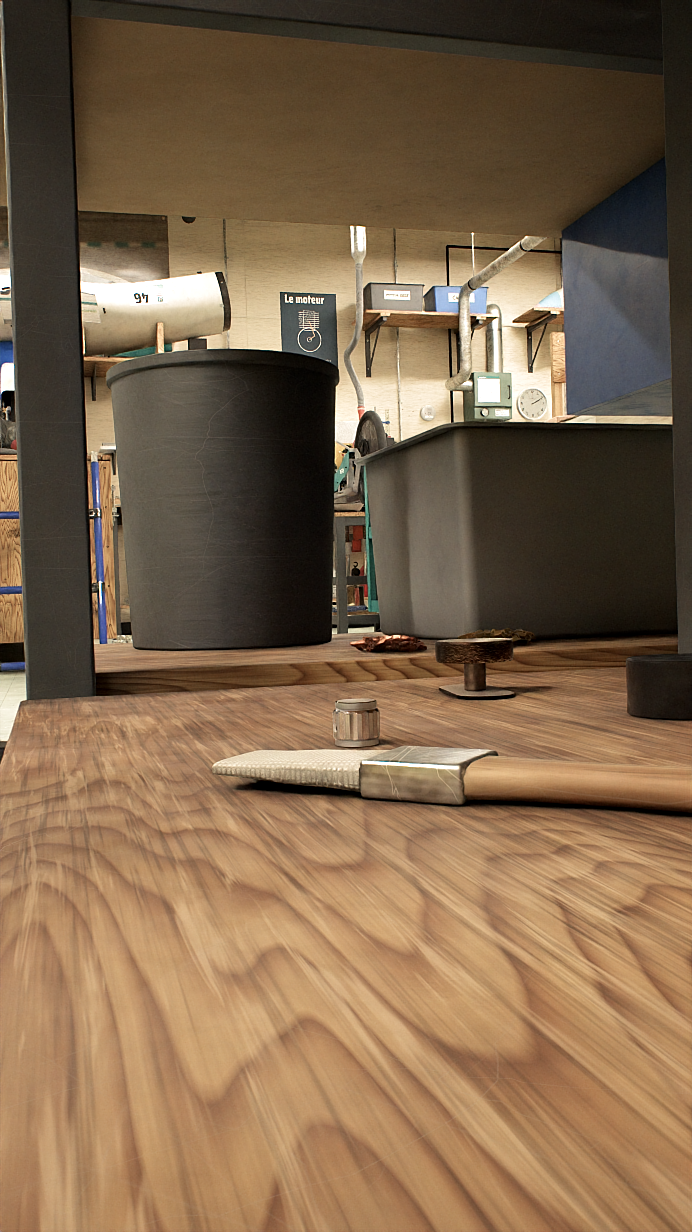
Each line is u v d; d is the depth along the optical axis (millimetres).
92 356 7339
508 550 996
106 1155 102
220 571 1021
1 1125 109
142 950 161
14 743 400
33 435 710
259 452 1021
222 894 190
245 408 1015
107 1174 99
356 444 5559
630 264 1310
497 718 428
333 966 151
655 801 241
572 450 1008
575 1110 108
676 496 670
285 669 802
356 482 5421
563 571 1013
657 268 1253
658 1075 115
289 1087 115
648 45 833
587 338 1420
